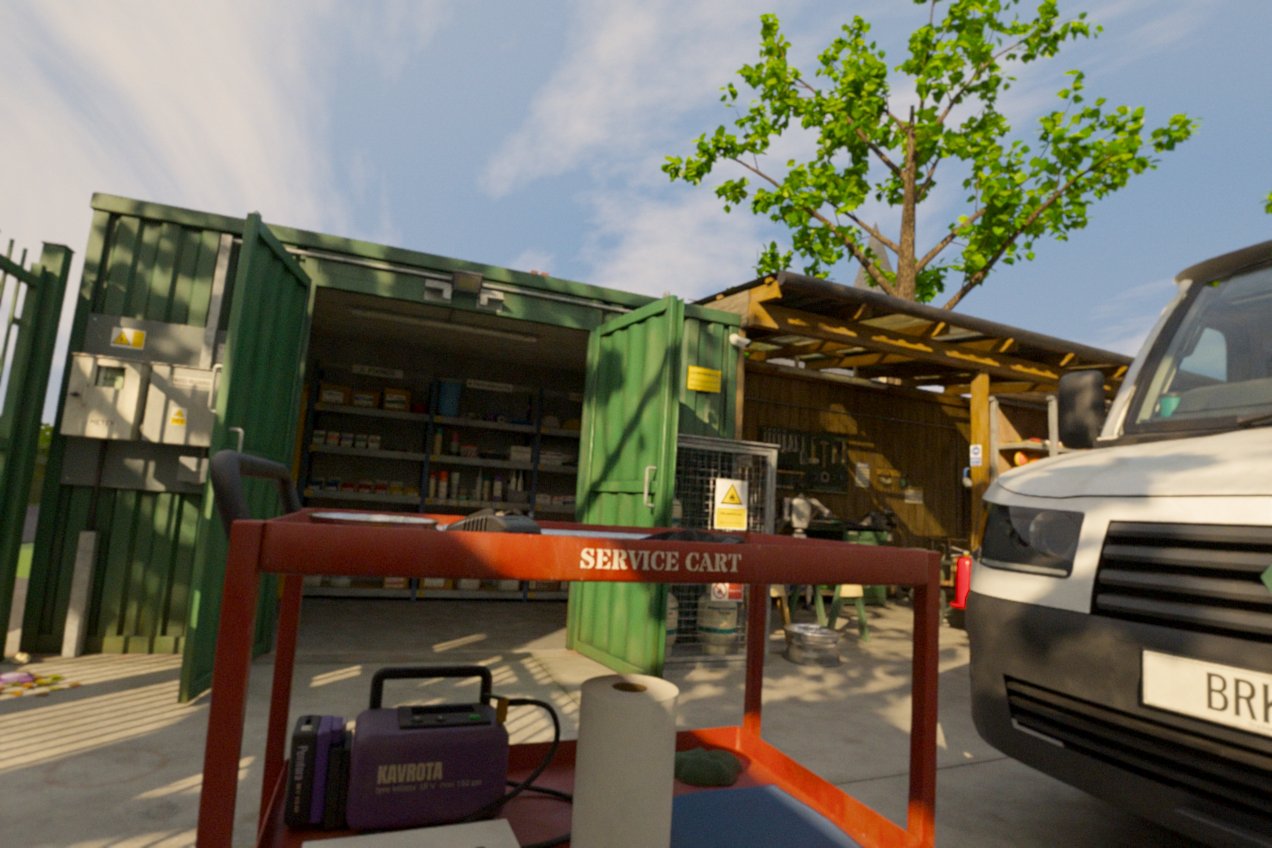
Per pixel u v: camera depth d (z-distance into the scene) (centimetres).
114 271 327.8
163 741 213.6
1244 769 121.0
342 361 582.7
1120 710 145.1
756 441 737.3
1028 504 179.0
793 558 72.6
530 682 323.5
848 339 485.6
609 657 356.5
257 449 305.0
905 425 826.5
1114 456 184.7
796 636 406.2
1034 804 208.8
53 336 299.2
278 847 72.9
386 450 543.3
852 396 797.5
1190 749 130.4
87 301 321.4
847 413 790.3
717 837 82.2
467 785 80.6
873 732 276.9
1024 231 897.0
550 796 92.1
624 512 366.5
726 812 89.5
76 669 281.5
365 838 64.9
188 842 154.4
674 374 343.9
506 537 60.6
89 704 240.5
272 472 75.4
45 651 300.5
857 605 488.1
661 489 333.8
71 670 279.3
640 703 66.1
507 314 406.2
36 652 299.1
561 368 655.1
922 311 466.0
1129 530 147.9
